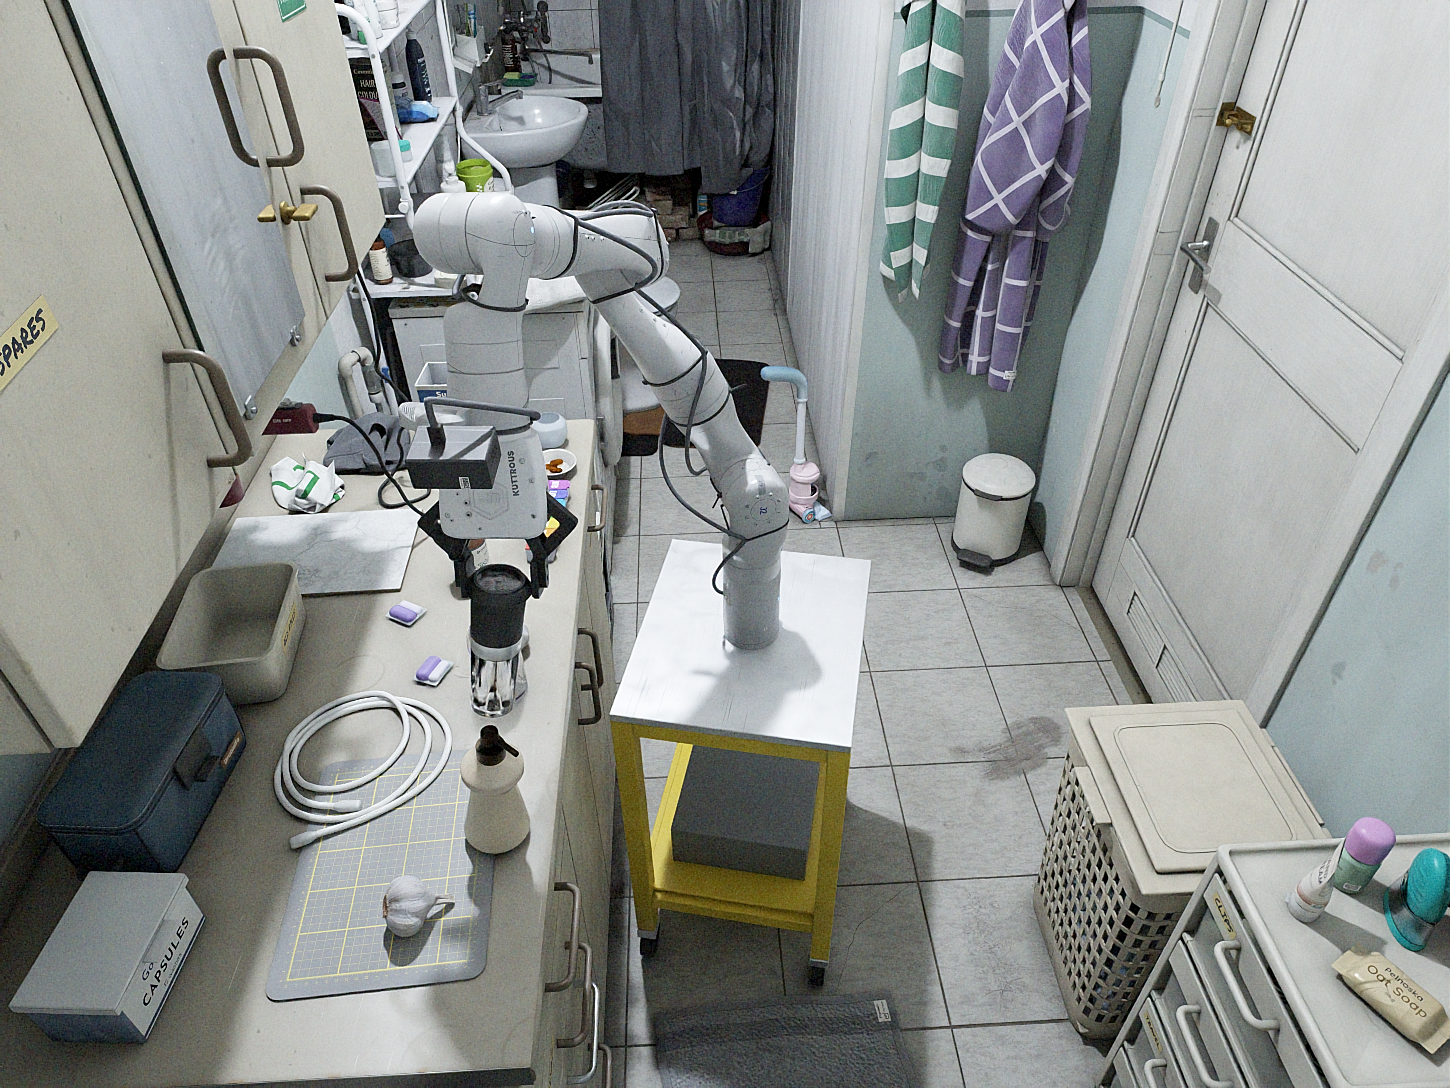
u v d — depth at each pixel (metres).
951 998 1.858
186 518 0.760
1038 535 2.926
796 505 2.990
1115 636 2.603
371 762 1.206
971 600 2.724
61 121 0.626
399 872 1.087
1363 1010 1.111
